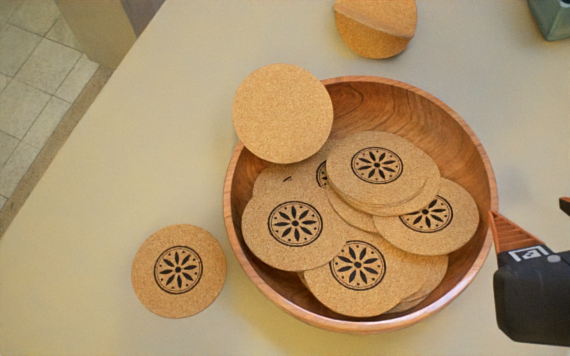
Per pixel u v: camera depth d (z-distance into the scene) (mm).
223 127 677
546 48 694
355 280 531
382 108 621
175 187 651
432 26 716
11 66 1625
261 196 578
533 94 670
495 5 724
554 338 251
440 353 562
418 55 700
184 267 611
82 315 599
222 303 596
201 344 581
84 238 633
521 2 724
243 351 575
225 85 700
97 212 645
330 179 577
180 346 581
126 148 675
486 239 523
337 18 700
